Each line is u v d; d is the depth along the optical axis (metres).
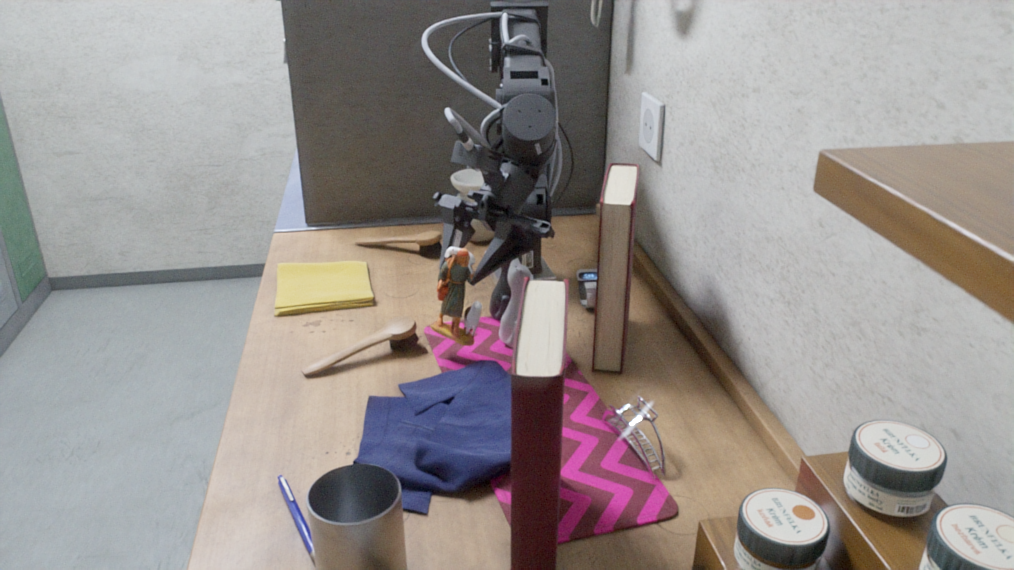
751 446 0.861
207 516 0.765
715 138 0.990
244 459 0.843
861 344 0.709
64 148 3.000
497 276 1.208
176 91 2.978
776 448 0.838
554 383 0.578
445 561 0.713
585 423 0.895
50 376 2.641
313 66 1.331
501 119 0.976
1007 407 0.540
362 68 1.344
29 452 2.274
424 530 0.748
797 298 0.817
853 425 0.730
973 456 0.576
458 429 0.862
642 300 1.174
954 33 0.565
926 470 0.535
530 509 0.637
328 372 0.999
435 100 1.386
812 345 0.794
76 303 3.123
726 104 0.951
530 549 0.659
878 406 0.690
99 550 1.929
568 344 1.060
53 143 2.986
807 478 0.615
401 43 1.337
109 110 2.969
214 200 3.175
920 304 0.625
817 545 0.548
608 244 0.924
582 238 1.388
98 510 2.057
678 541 0.734
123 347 2.814
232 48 2.945
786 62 0.804
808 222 0.785
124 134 3.014
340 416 0.914
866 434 0.572
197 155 3.090
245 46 2.949
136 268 3.242
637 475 0.814
